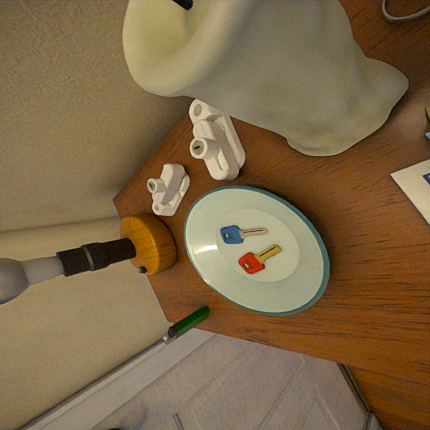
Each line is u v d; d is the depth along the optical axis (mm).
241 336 234
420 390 828
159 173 261
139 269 289
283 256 164
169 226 278
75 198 382
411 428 888
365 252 128
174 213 262
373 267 128
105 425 432
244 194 154
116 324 514
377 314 133
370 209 121
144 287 591
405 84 89
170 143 231
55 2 108
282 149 147
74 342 454
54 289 469
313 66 55
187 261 271
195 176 217
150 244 258
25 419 372
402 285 120
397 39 97
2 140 191
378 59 103
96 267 243
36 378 400
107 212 541
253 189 140
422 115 98
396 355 132
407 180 105
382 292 128
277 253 167
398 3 94
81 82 156
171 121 236
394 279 122
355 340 147
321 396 850
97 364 462
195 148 158
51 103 167
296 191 148
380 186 115
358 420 927
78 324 470
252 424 627
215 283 204
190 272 273
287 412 716
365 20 102
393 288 123
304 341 177
